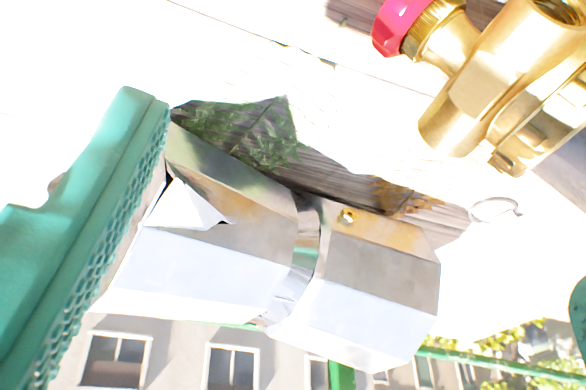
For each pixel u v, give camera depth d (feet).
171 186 0.638
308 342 0.943
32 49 0.769
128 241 0.694
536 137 0.564
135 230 0.686
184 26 0.726
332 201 0.958
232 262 0.774
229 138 0.926
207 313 0.839
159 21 0.721
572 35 0.514
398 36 0.616
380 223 0.987
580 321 0.474
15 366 0.236
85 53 0.771
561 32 0.511
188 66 0.787
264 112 0.866
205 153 0.800
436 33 0.603
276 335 0.929
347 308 0.890
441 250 1.312
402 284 0.931
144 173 0.364
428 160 0.988
